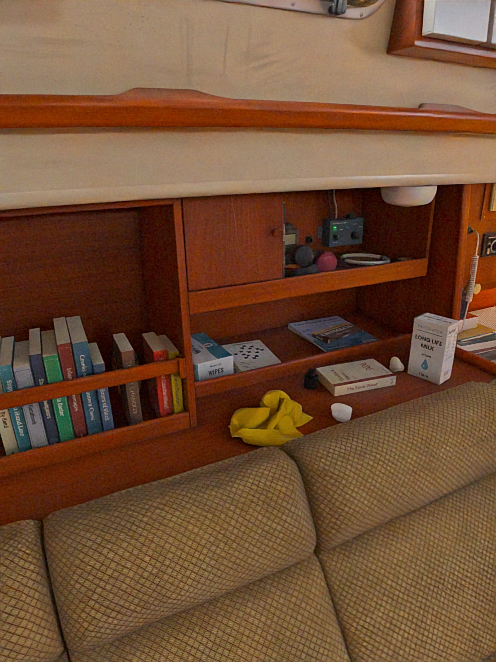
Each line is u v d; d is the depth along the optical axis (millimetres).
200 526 678
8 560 595
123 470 848
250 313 1491
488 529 900
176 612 675
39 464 856
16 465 836
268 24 596
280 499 733
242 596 722
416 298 1393
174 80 582
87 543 629
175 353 941
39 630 584
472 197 1205
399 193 897
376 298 1568
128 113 529
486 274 1338
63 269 1076
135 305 1186
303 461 800
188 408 968
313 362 1235
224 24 573
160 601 638
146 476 831
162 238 919
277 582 747
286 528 724
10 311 1054
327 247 1503
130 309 1183
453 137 839
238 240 1002
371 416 944
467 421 919
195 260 973
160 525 665
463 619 804
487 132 801
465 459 890
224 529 688
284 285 1095
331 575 780
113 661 629
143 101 530
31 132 542
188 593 656
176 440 938
